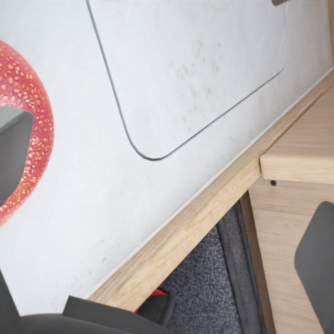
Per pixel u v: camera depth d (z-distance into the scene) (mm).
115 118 265
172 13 304
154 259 273
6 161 93
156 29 291
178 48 312
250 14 397
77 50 238
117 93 265
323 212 108
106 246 264
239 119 390
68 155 237
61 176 234
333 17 570
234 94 381
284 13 457
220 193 334
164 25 298
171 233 295
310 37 522
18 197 190
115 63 262
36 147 192
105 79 256
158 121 298
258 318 497
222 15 358
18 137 97
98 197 257
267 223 442
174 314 502
